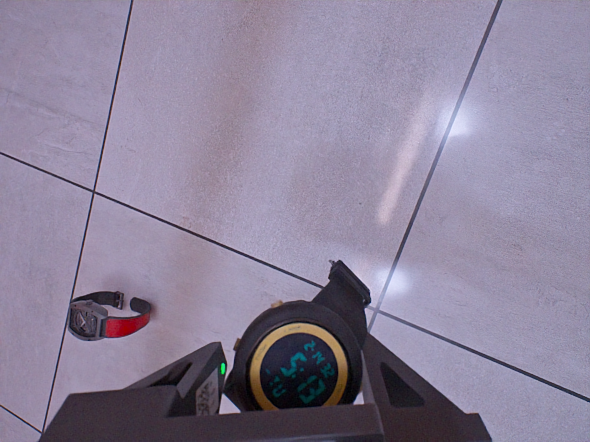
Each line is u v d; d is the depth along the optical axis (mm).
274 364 114
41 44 431
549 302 295
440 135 307
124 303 432
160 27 380
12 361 503
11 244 481
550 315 295
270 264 368
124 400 86
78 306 360
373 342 127
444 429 96
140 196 410
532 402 306
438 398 105
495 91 292
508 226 298
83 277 448
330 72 330
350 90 326
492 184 299
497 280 305
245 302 382
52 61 429
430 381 330
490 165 298
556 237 289
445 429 96
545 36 278
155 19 381
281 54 343
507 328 306
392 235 328
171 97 384
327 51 329
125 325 366
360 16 318
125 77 400
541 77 281
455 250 313
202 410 107
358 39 320
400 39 309
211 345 131
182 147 386
